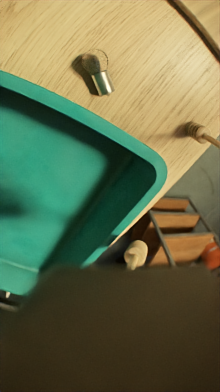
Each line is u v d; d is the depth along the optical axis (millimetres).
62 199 213
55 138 167
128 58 130
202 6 81
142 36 116
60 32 106
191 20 99
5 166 175
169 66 136
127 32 113
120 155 188
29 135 160
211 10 82
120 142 121
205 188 1436
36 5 82
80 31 108
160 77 143
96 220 211
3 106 137
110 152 184
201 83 147
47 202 213
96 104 155
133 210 162
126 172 189
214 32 99
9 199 202
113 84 145
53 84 137
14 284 257
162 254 1104
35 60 119
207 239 1095
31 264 291
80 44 117
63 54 121
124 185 184
